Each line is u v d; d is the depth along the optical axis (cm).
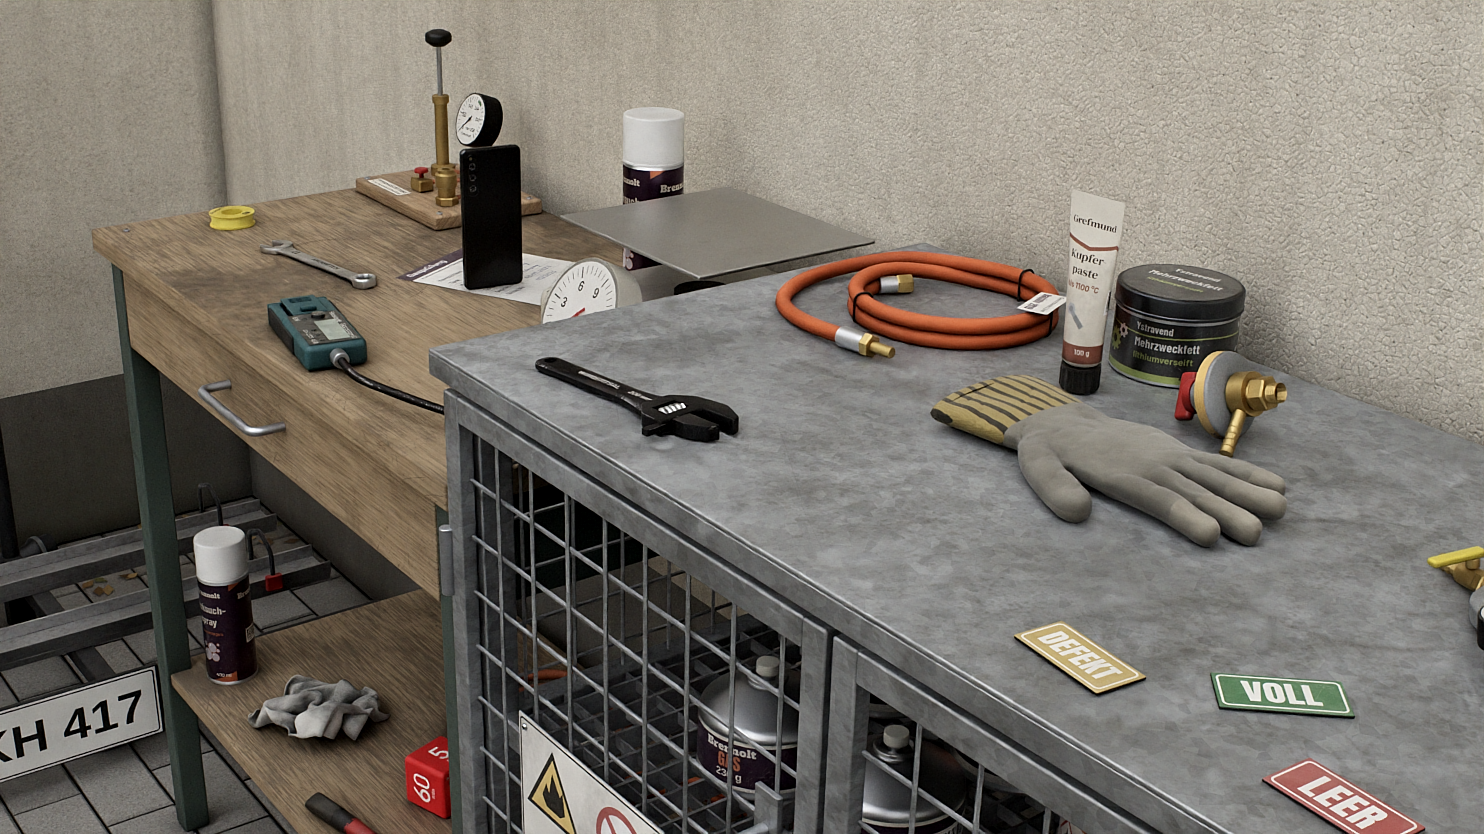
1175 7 141.0
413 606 249.8
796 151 183.9
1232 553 108.0
